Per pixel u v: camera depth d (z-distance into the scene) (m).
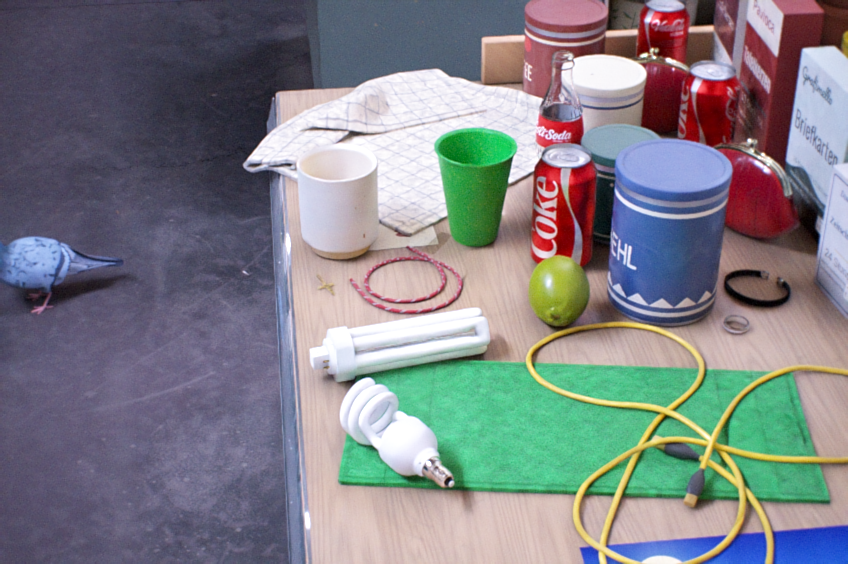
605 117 1.527
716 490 1.126
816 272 1.388
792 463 1.154
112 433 2.402
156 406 2.466
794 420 1.202
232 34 3.899
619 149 1.423
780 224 1.424
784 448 1.171
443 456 1.164
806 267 1.420
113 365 2.571
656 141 1.336
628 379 1.254
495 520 1.104
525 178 1.585
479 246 1.459
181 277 2.826
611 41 1.785
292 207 1.531
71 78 3.653
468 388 1.243
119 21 3.984
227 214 3.042
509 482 1.136
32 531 2.196
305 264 1.430
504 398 1.231
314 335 1.322
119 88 3.599
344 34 2.751
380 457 1.163
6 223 3.014
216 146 3.318
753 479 1.137
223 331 2.662
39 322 2.691
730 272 1.399
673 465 1.153
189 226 2.999
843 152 1.379
